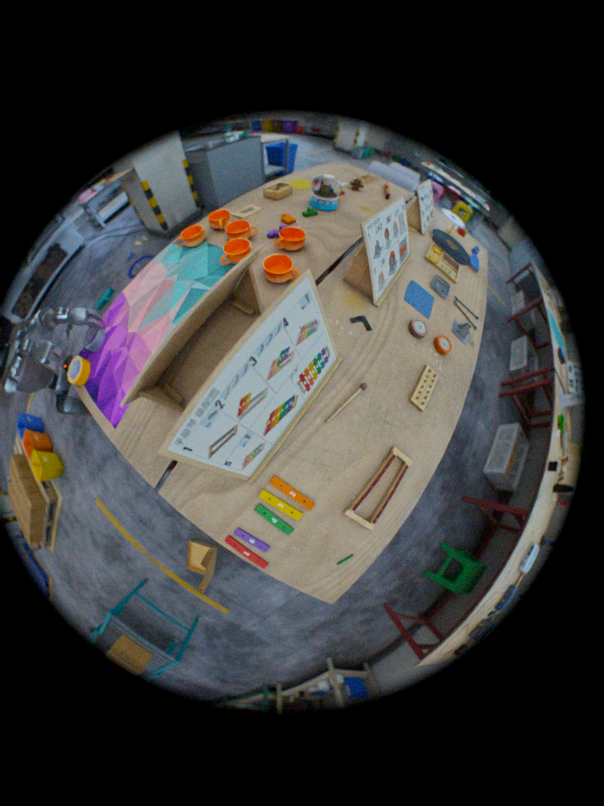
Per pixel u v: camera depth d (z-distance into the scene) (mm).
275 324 397
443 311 695
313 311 458
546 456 658
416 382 651
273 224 732
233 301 674
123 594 1193
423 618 1113
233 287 585
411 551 1319
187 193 1271
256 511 588
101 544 1262
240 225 681
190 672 1033
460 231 774
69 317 469
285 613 1243
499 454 1274
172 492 596
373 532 590
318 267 699
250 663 1122
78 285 1594
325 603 1260
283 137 1027
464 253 740
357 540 587
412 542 1329
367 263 552
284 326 417
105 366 640
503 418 1468
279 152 1374
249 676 1074
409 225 771
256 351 397
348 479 611
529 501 949
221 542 580
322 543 585
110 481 1346
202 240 686
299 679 1074
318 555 580
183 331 443
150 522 1319
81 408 835
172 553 1293
